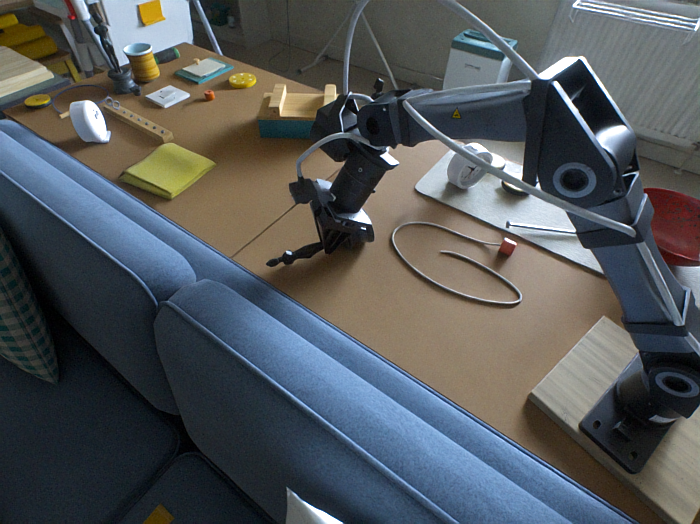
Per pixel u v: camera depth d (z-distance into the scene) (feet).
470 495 1.200
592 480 1.550
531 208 2.609
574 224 1.310
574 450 1.623
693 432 1.619
